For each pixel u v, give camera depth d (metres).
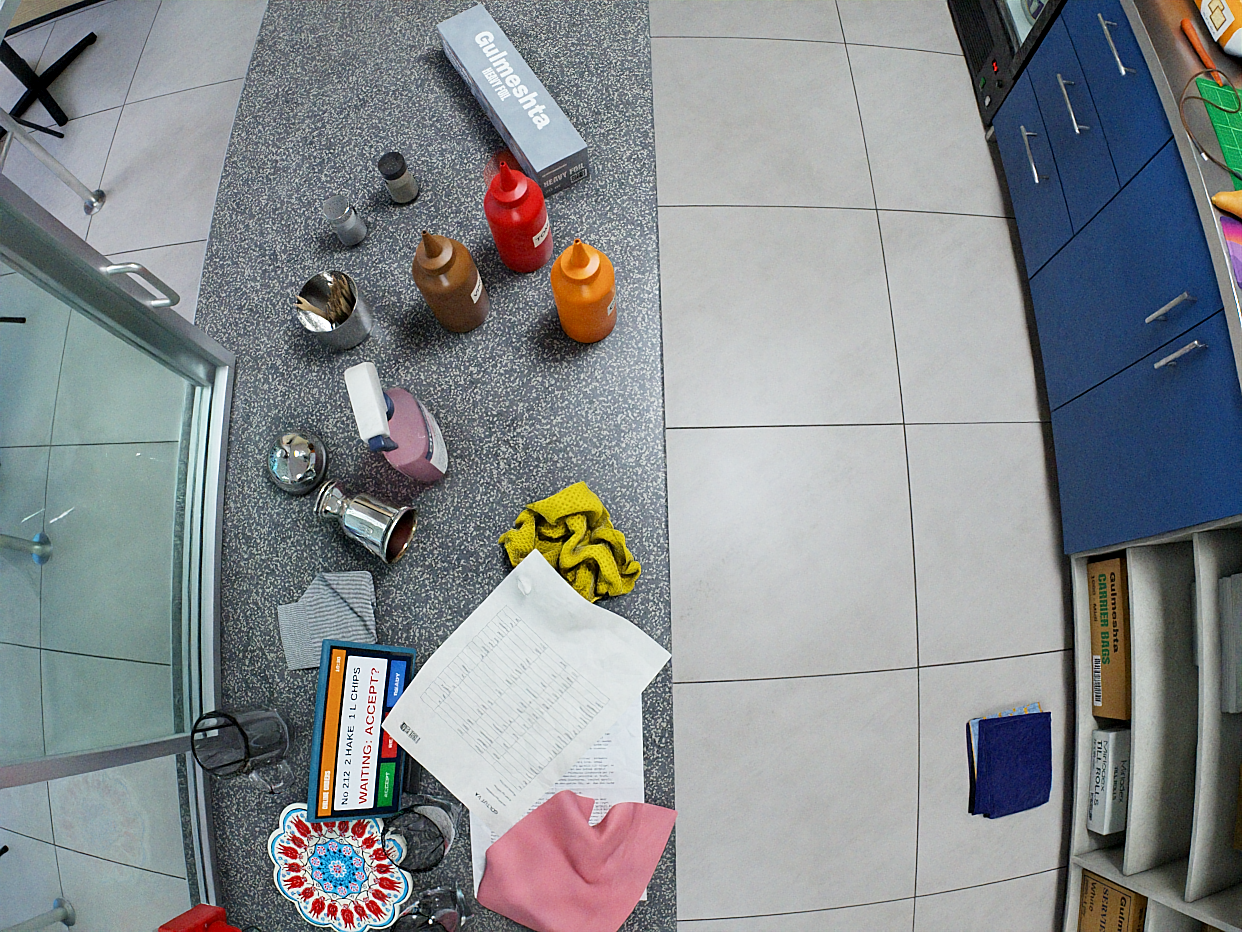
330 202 0.994
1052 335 1.856
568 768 0.925
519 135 1.019
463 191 1.085
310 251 1.068
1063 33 1.579
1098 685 1.697
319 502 0.938
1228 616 1.244
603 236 1.068
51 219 0.600
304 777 0.920
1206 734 1.222
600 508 0.947
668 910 0.887
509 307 1.047
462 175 1.091
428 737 0.928
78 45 2.276
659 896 0.891
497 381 1.027
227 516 0.990
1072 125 1.627
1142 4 1.253
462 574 0.976
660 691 0.946
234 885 0.884
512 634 0.960
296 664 0.946
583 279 0.876
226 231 1.079
